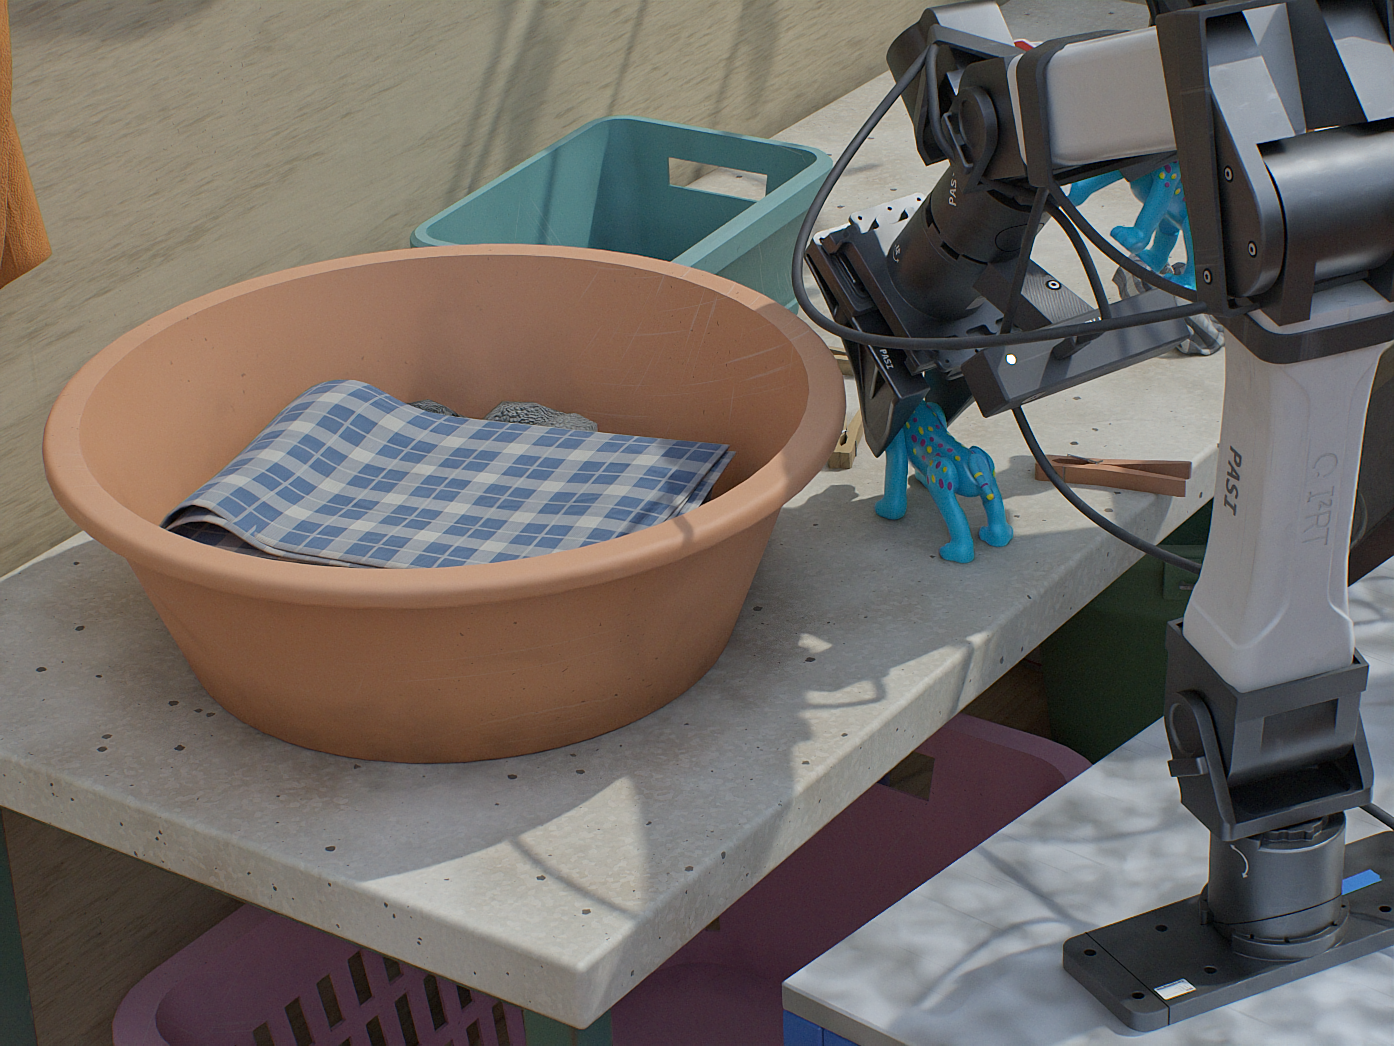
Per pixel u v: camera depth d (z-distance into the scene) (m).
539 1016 1.586
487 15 2.115
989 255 1.751
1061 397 2.005
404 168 2.083
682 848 1.593
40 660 1.774
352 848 1.604
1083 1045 1.571
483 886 1.571
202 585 1.584
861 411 1.865
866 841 2.240
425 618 1.586
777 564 1.836
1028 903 1.674
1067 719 2.527
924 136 1.760
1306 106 1.490
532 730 1.658
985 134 1.658
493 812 1.627
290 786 1.655
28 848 1.947
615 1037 2.267
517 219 2.086
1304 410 1.483
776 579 1.821
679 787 1.640
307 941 2.049
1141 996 1.589
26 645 1.789
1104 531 1.855
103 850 2.002
